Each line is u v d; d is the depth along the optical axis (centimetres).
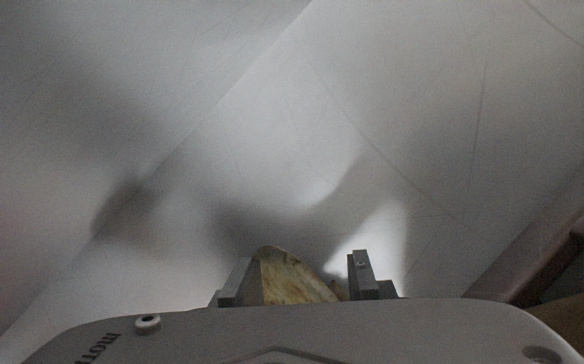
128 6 6.4
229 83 17.8
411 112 19.5
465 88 19.6
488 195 19.9
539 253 17.8
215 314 9.6
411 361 7.4
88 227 16.5
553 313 15.6
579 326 14.7
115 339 9.0
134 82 9.0
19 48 5.1
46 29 5.2
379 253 19.8
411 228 19.8
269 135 19.2
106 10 6.0
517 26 19.5
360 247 19.7
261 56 19.0
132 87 9.1
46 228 11.9
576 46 19.7
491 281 18.8
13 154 7.0
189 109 15.3
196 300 19.5
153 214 19.1
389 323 8.6
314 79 19.2
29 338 19.2
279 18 16.0
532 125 19.8
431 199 19.8
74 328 9.7
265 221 19.4
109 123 9.6
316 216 19.5
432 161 19.7
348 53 19.2
